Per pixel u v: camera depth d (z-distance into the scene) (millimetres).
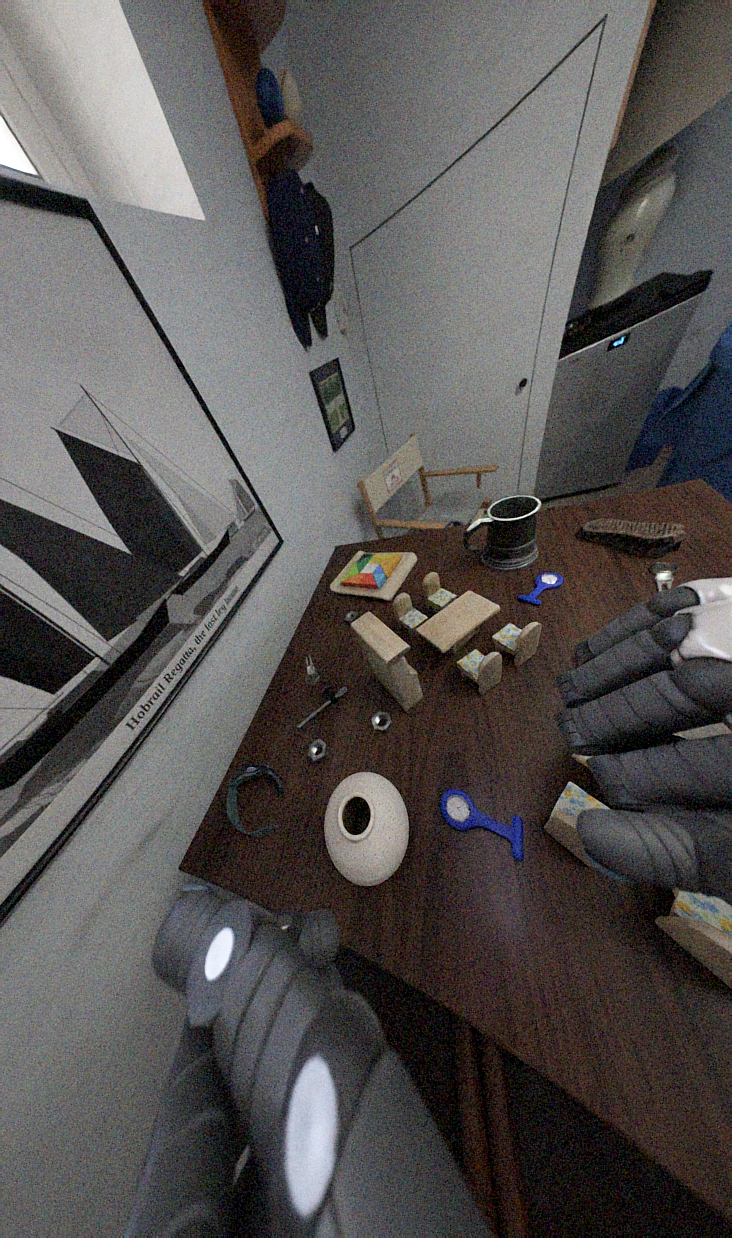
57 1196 504
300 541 1042
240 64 888
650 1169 324
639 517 595
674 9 1295
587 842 139
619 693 167
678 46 1297
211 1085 101
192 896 131
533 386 1482
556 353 1397
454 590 624
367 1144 75
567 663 443
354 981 422
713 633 144
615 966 274
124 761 502
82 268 510
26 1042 451
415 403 1627
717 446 1000
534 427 1591
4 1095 443
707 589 165
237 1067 93
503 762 384
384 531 2051
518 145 1133
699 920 234
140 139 717
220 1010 101
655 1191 320
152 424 572
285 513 965
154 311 612
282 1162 79
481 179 1176
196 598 635
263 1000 97
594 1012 265
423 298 1367
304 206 915
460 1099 349
